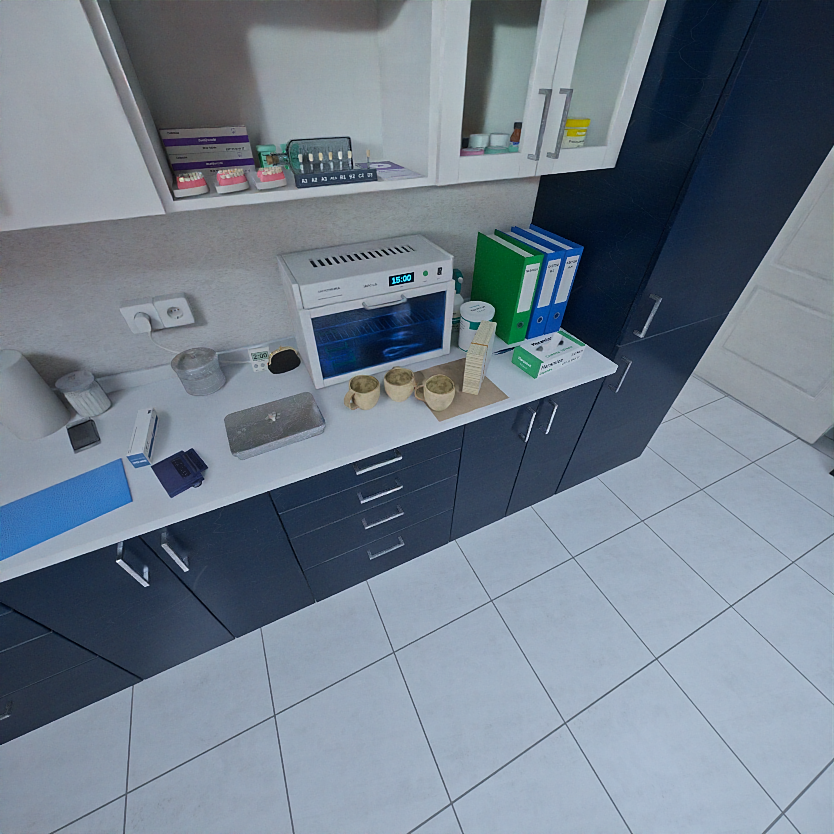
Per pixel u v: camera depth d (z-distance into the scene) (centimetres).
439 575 167.1
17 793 116.3
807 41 84.3
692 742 126.0
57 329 104.7
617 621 153.5
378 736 126.7
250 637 148.5
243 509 98.9
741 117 89.6
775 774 120.3
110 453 99.6
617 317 125.8
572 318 143.6
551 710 132.1
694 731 128.1
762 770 121.0
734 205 108.6
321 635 149.2
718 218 109.1
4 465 96.5
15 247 91.0
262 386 121.0
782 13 77.4
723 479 207.3
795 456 220.0
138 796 116.0
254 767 120.9
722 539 180.7
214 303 118.0
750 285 233.0
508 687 136.9
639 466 213.8
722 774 120.3
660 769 121.1
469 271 151.7
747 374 247.4
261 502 100.1
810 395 221.5
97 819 112.4
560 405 135.7
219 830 110.9
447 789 117.4
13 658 96.1
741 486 203.9
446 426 109.8
